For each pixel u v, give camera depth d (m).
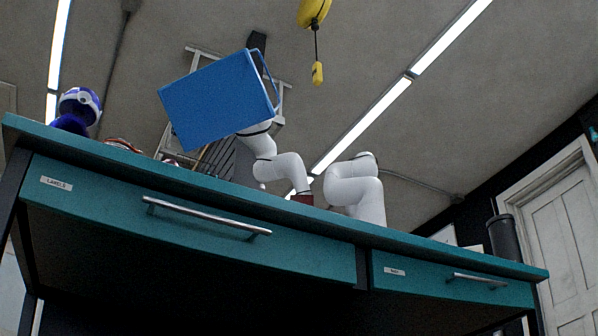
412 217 4.153
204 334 1.245
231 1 2.218
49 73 2.544
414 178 3.602
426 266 0.957
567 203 2.893
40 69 2.532
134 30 2.346
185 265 0.778
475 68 2.575
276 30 2.391
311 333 1.185
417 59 2.520
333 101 2.868
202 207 0.754
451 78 2.660
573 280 2.629
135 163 0.682
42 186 0.612
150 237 0.674
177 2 2.205
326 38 2.437
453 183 3.665
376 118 2.999
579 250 2.662
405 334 1.235
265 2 2.230
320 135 3.157
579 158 2.805
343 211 4.047
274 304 0.956
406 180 3.626
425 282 0.928
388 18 2.302
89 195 0.652
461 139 3.169
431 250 0.935
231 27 2.367
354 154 3.338
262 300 0.934
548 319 2.708
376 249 0.908
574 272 2.633
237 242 0.752
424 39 2.412
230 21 2.332
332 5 2.244
